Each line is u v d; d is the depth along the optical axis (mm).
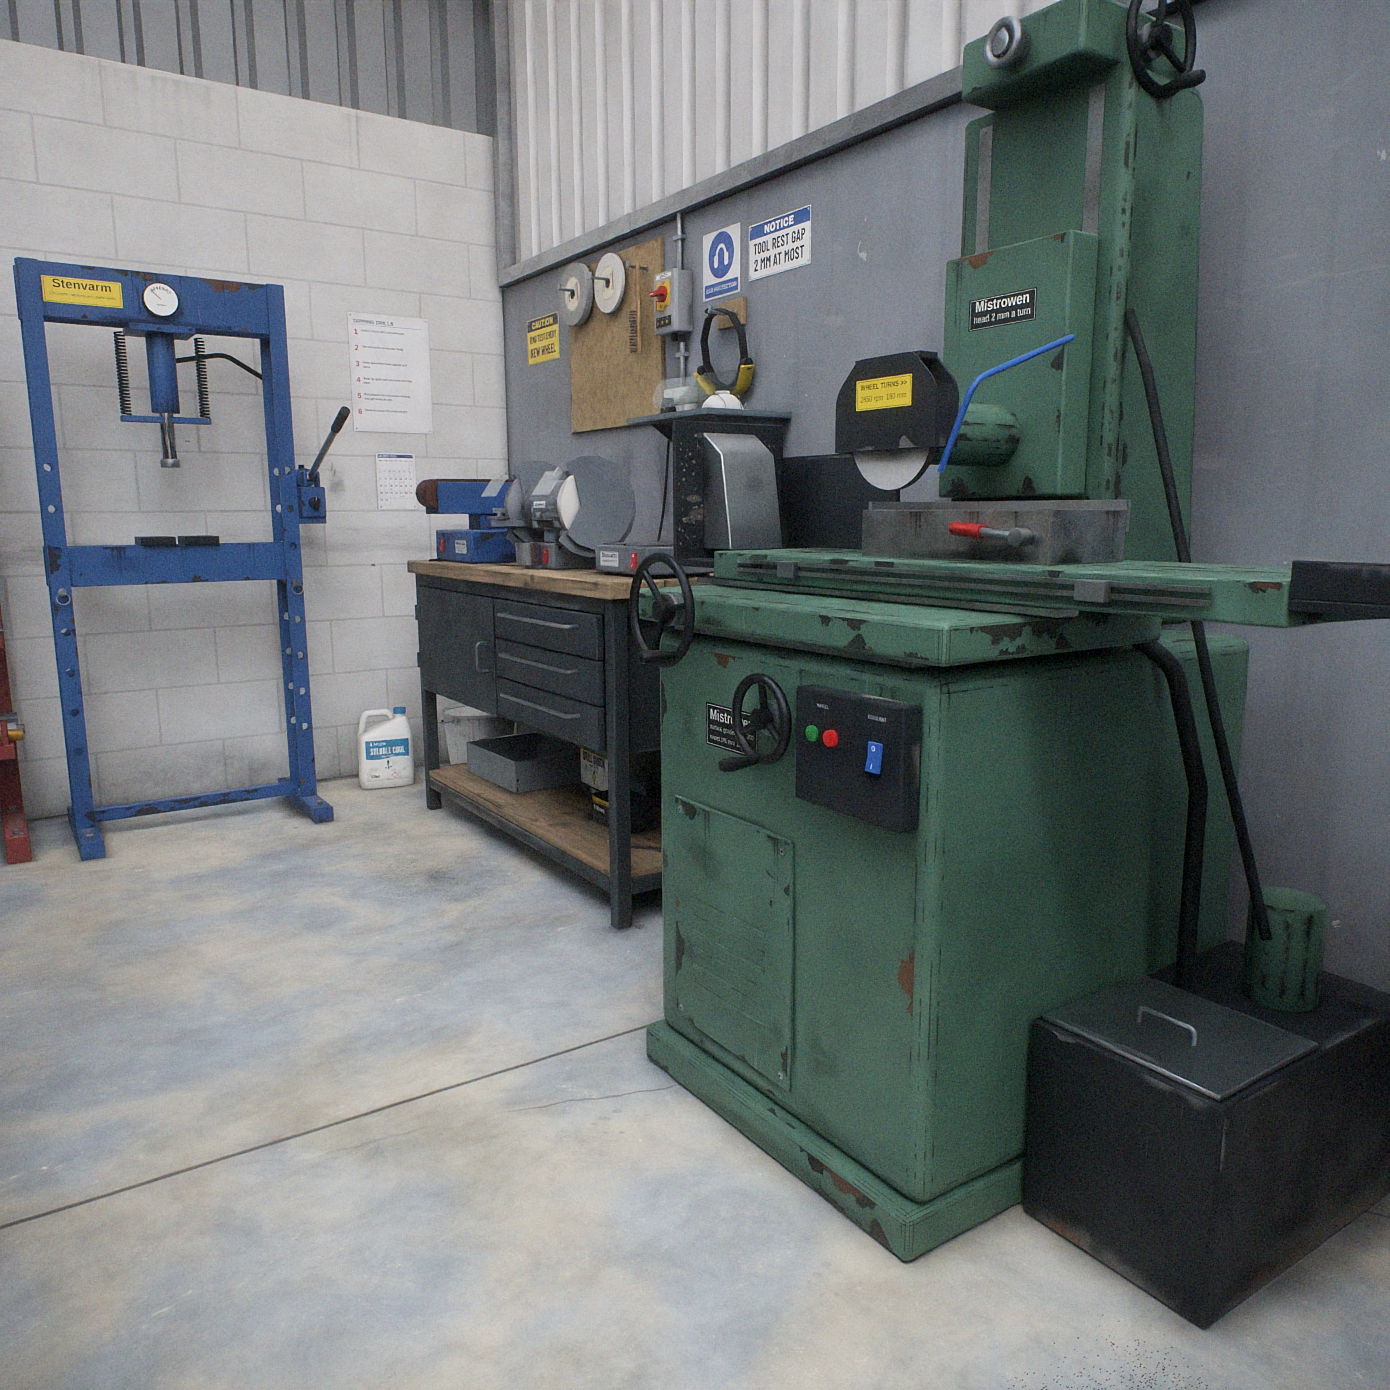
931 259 2380
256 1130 1768
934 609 1444
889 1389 1243
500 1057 2000
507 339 4207
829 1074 1571
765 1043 1689
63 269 3066
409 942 2534
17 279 3010
